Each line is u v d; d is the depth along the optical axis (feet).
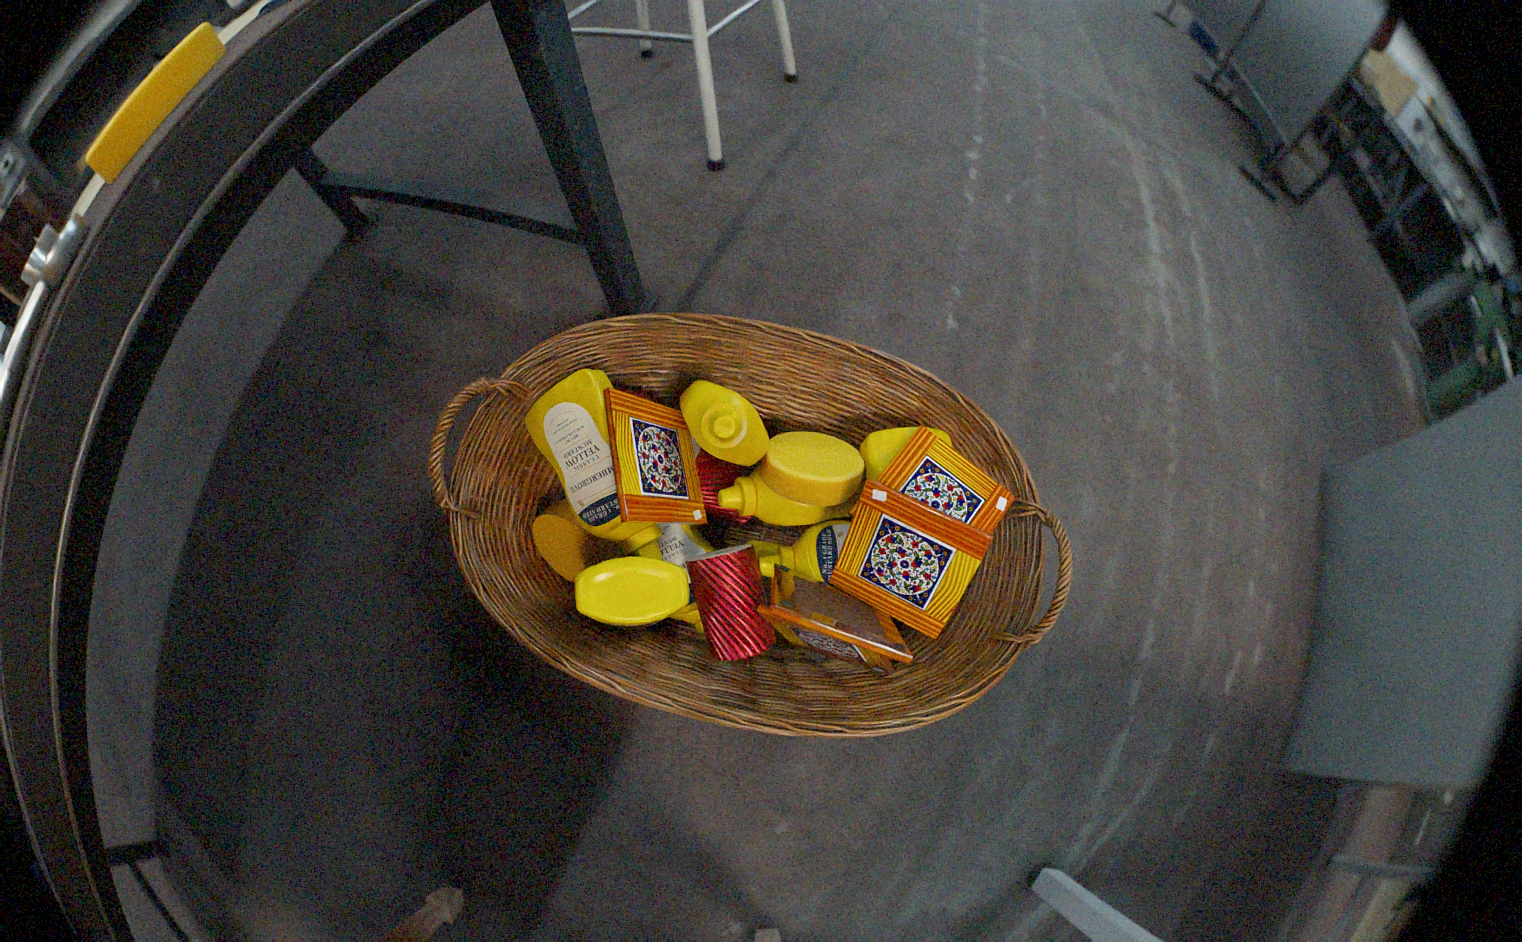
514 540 1.639
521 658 1.854
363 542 1.979
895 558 1.358
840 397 1.764
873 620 1.326
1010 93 2.871
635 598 1.280
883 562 1.384
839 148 2.577
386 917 1.440
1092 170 2.637
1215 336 2.272
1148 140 2.859
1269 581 1.838
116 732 1.467
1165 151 2.838
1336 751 1.054
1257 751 1.556
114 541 1.945
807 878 1.599
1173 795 1.568
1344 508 1.693
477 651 1.858
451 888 1.520
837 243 2.363
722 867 1.620
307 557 1.955
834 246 2.358
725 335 1.621
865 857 1.619
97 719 1.445
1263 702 1.641
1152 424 2.100
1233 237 2.578
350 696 1.780
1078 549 1.941
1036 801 1.644
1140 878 1.442
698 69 1.941
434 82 3.053
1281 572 1.845
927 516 1.263
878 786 1.706
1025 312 2.263
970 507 1.392
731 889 1.589
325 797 1.619
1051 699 1.770
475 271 2.364
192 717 1.649
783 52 2.536
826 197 2.455
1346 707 1.135
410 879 1.532
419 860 1.569
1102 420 2.105
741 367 1.755
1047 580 1.909
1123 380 2.166
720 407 1.324
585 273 2.330
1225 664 1.737
